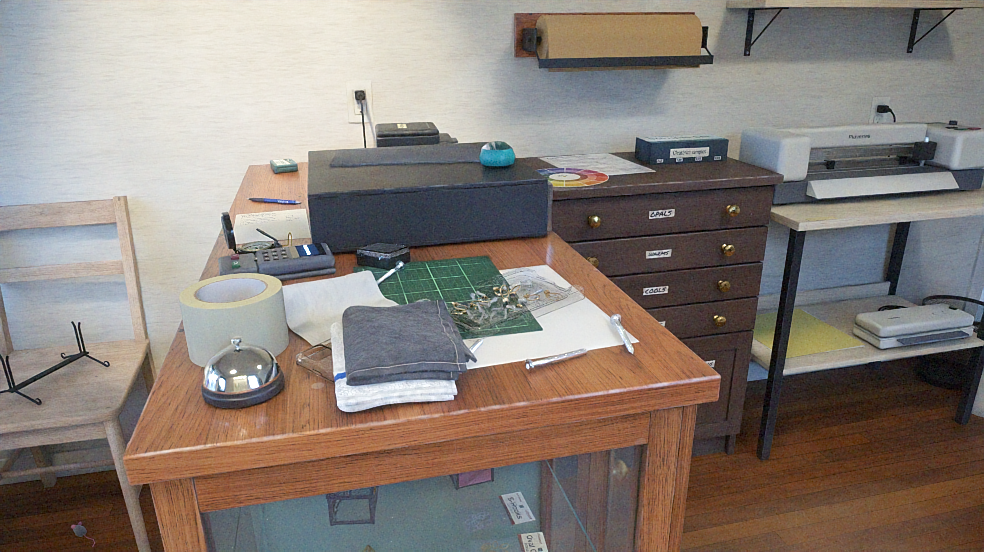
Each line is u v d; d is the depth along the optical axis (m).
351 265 1.110
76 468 1.815
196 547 0.687
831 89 2.267
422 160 1.342
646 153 1.969
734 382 2.040
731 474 2.068
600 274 1.059
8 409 1.581
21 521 1.898
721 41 2.119
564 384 0.740
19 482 2.062
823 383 2.577
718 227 1.842
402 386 0.703
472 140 2.042
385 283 1.023
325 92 1.897
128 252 1.859
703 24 2.086
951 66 2.347
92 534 1.848
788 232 2.423
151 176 1.865
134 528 1.689
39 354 1.847
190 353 0.795
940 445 2.192
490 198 1.186
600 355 0.803
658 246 1.818
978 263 2.670
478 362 0.790
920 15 2.251
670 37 1.913
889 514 1.890
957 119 2.429
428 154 1.402
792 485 2.015
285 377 0.761
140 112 1.805
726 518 1.886
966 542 1.782
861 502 1.939
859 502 1.939
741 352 2.008
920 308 2.237
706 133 2.214
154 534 1.848
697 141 1.957
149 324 2.002
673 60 1.918
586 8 1.987
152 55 1.765
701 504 1.942
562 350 0.816
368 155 1.400
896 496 1.961
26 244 1.849
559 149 2.115
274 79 1.855
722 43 2.122
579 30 1.851
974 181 2.113
